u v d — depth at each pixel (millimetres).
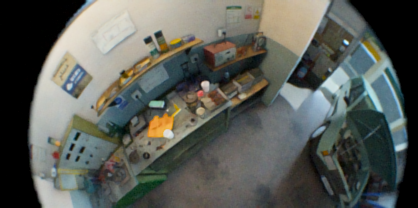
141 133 999
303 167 1646
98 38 195
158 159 1296
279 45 909
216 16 595
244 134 1872
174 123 1012
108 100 529
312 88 2192
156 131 992
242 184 1639
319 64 1561
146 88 873
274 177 1640
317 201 1407
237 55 1058
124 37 346
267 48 1087
